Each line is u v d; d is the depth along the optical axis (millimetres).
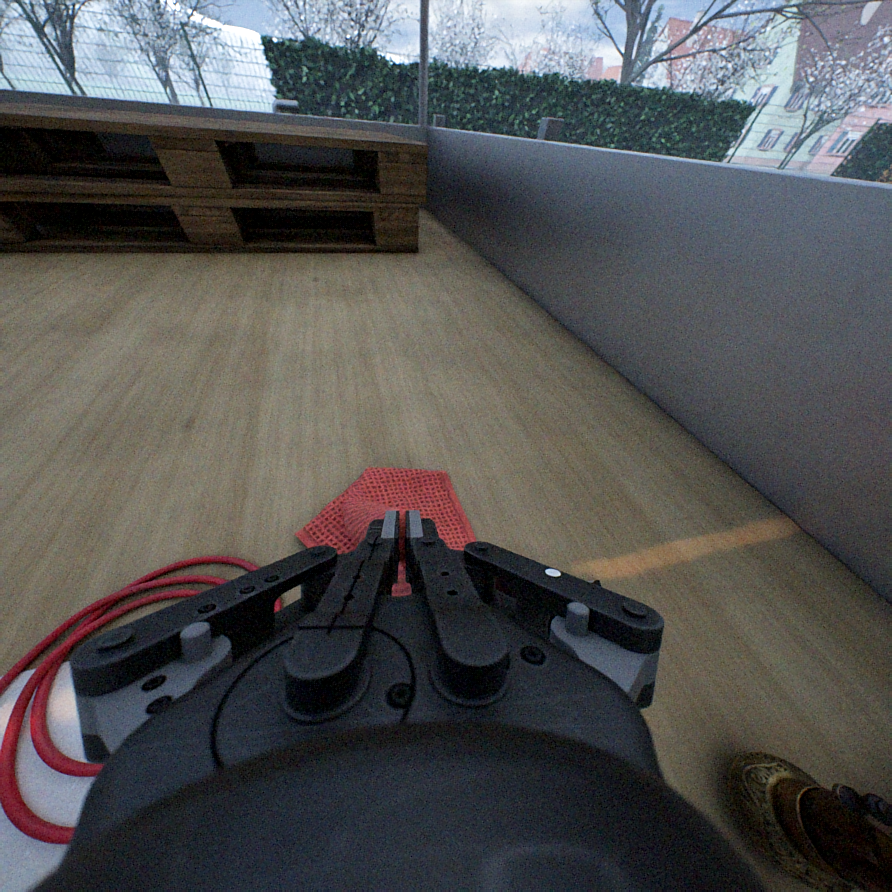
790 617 302
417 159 869
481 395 520
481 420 476
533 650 63
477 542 111
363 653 59
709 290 427
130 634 62
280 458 399
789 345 358
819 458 351
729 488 412
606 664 68
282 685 53
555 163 666
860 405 315
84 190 764
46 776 202
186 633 65
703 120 8232
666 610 299
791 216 338
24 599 271
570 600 81
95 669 56
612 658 69
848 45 26253
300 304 720
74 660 57
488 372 571
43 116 664
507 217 887
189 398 468
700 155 8855
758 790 195
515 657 62
